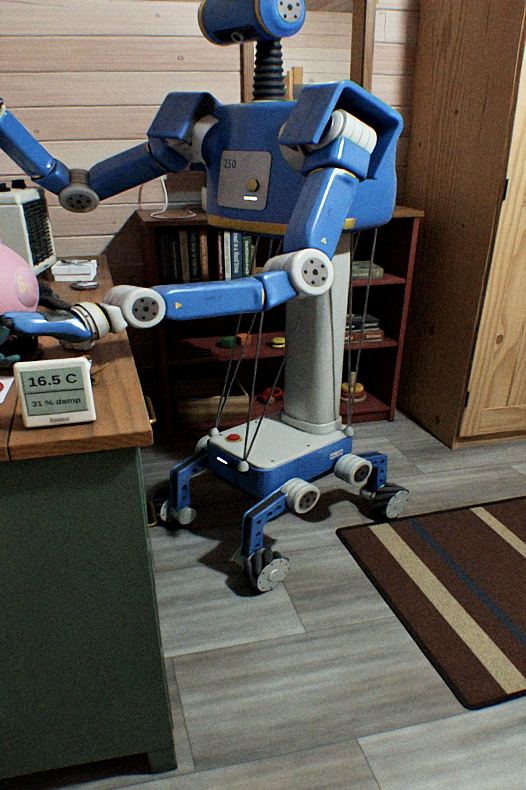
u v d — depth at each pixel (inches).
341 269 59.59
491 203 72.97
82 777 43.63
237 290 39.01
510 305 78.81
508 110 67.19
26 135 54.34
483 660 53.43
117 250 87.54
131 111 79.31
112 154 81.34
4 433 28.91
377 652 54.77
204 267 80.56
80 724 39.16
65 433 28.85
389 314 92.79
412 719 48.11
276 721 48.21
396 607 59.79
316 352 63.52
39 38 72.81
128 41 75.18
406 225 84.33
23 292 41.09
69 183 59.11
